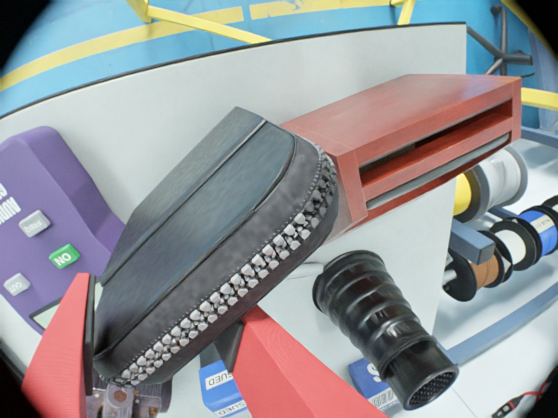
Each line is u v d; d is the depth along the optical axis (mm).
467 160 151
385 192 142
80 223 159
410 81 198
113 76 169
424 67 229
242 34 820
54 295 172
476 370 479
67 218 155
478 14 1136
